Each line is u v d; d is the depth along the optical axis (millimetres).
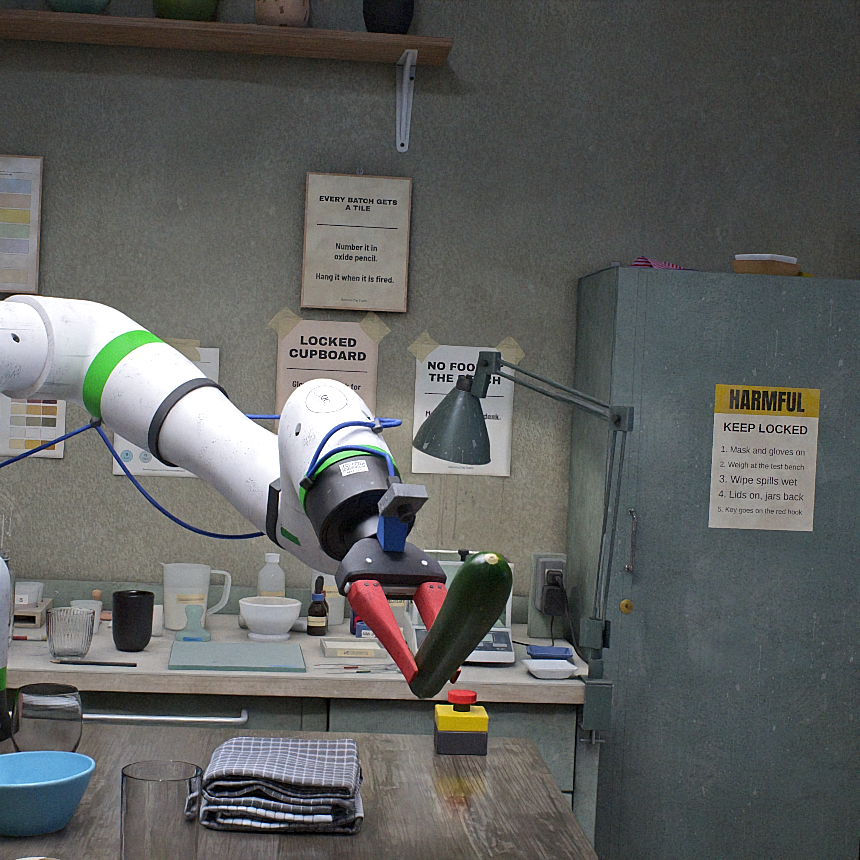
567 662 2795
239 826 1687
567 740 2743
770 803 3041
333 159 3317
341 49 3204
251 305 3310
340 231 3299
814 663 3040
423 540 3362
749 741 3033
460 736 2087
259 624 2988
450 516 3366
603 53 3365
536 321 3370
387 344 3341
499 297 3360
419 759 2054
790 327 3014
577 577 3244
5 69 3246
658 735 3015
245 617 2999
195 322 3300
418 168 3335
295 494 1621
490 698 2697
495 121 3347
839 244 3428
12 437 3270
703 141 3392
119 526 3299
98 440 3289
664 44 3377
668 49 3378
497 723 2730
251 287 3309
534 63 3351
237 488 1719
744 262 3154
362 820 1699
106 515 3296
